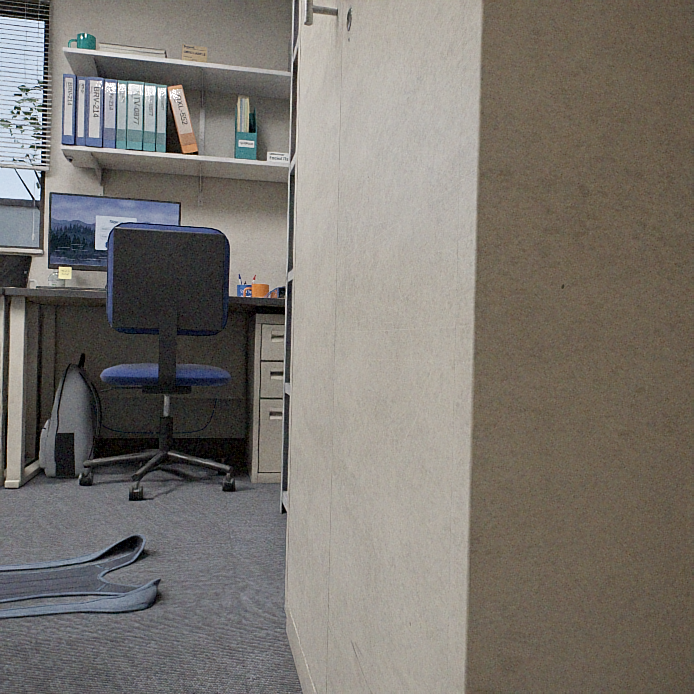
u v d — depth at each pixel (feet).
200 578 5.089
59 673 3.573
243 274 10.666
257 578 5.120
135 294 7.601
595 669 1.350
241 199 10.652
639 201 1.364
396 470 1.804
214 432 10.587
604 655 1.354
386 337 1.939
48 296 7.994
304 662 3.313
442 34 1.521
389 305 1.915
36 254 10.028
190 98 10.479
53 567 5.244
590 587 1.346
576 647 1.341
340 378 2.600
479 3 1.302
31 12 10.316
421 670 1.559
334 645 2.590
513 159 1.306
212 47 10.545
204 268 7.763
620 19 1.353
